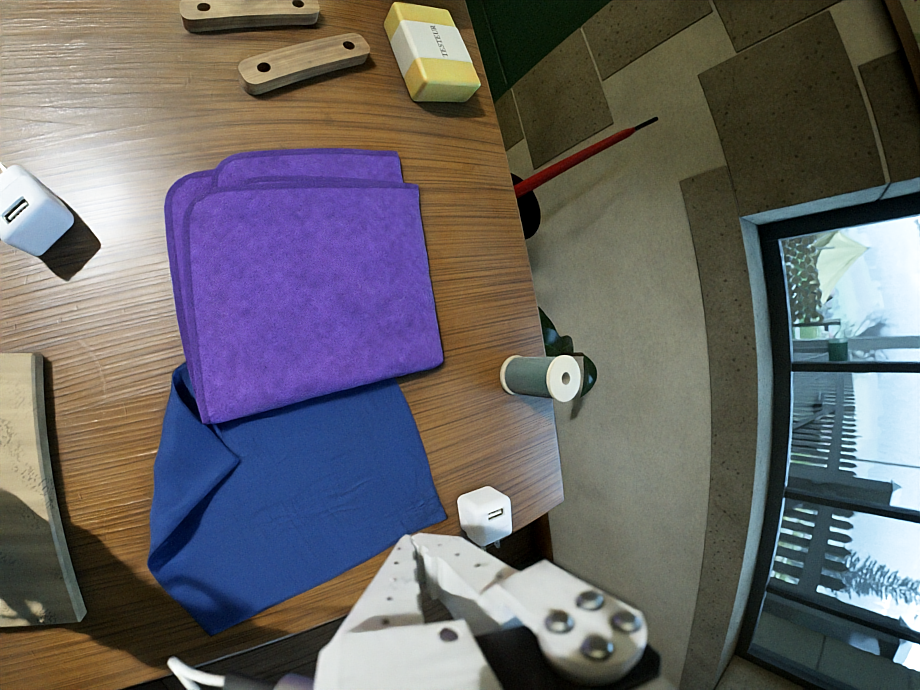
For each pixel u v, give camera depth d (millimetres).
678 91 590
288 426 182
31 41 84
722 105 521
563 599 62
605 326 967
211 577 149
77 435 117
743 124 500
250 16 149
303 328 180
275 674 856
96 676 100
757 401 611
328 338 187
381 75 211
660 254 765
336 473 195
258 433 173
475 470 250
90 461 120
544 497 287
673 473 837
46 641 89
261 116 169
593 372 718
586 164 879
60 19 91
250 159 164
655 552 913
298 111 182
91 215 120
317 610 182
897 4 203
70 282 116
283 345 173
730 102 504
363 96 205
